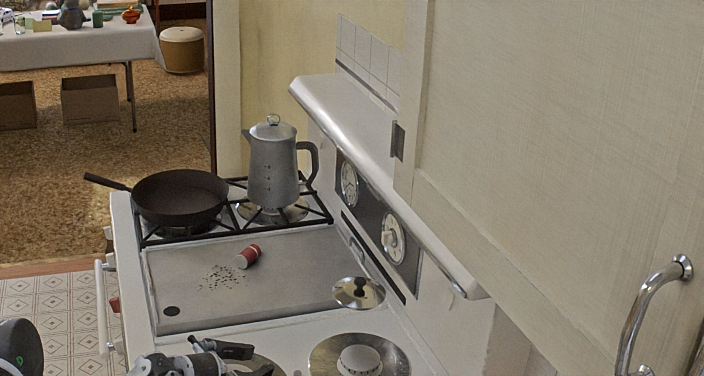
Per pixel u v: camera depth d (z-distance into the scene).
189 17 7.728
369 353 1.280
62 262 3.200
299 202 1.888
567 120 0.545
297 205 1.806
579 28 0.518
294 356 1.308
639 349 0.464
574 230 0.546
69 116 4.777
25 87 4.923
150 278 1.445
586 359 0.526
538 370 1.109
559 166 0.560
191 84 5.643
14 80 5.755
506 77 0.627
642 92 0.458
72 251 3.303
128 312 1.418
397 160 0.870
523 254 0.622
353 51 1.841
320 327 1.391
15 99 4.637
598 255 0.518
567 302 0.560
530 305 0.602
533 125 0.592
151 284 1.433
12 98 4.628
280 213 1.771
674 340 0.429
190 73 5.902
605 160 0.503
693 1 0.403
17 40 4.192
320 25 2.114
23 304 2.887
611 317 0.505
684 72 0.418
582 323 0.541
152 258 1.581
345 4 1.887
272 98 2.787
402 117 0.844
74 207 3.706
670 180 0.438
